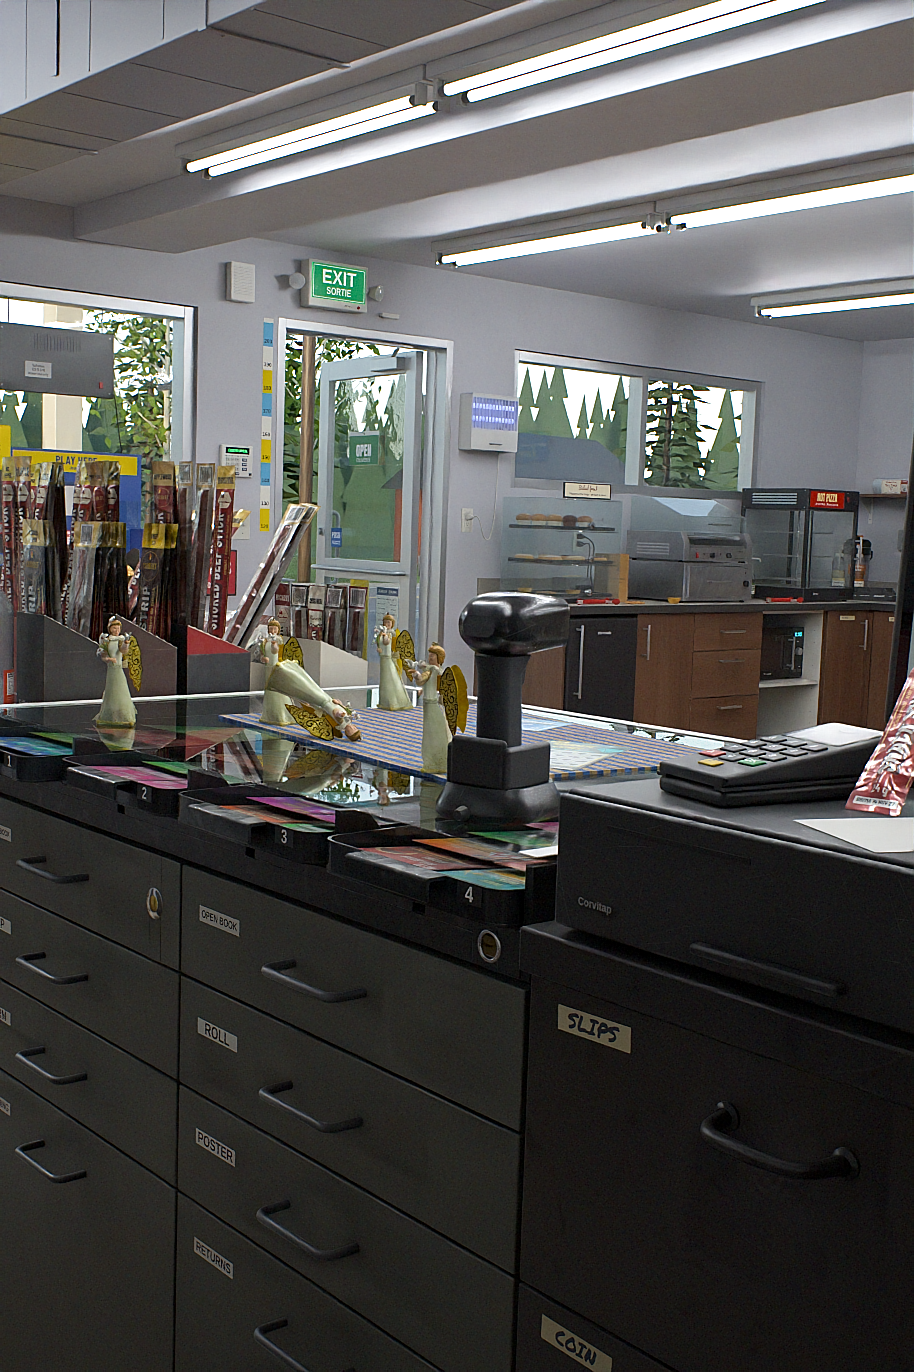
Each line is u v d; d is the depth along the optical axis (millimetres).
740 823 1040
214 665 2257
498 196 5623
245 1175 1531
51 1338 1893
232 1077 1542
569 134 4234
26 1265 1940
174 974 1623
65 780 1759
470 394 7362
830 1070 967
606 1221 1142
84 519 2299
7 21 3437
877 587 8975
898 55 3449
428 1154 1305
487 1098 1243
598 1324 1161
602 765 1650
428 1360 1324
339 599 2399
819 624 8468
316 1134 1432
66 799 1799
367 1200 1375
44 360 6091
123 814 1694
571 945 1141
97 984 1759
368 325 7037
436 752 1556
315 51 2938
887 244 6293
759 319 8603
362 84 4229
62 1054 1836
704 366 8522
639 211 5659
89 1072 1784
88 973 1775
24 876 1896
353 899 1372
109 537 2163
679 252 6627
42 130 3617
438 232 6353
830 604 8403
